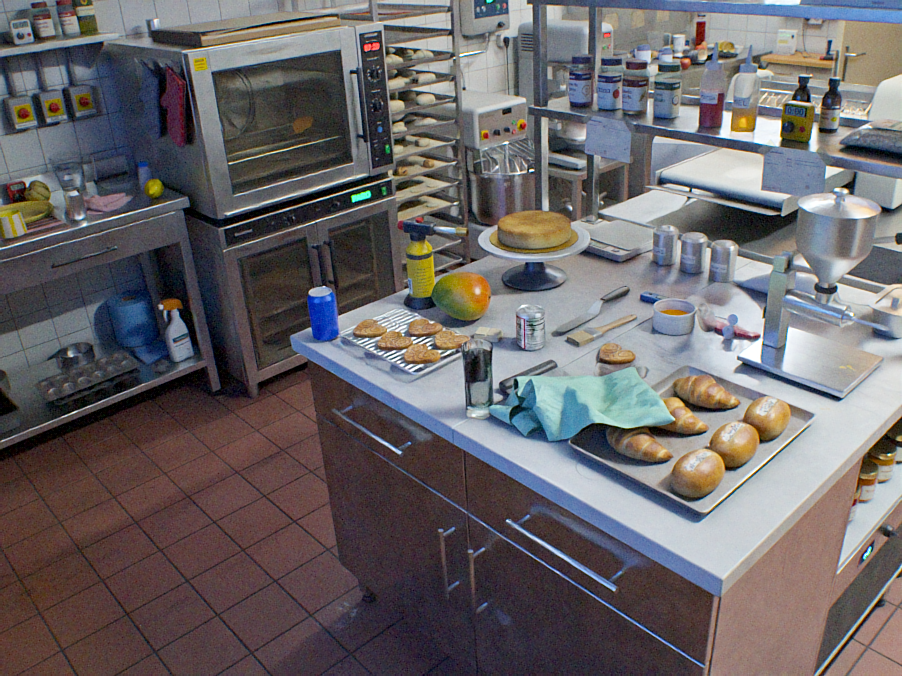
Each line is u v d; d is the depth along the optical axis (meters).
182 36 2.956
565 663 1.638
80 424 3.387
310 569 2.545
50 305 3.483
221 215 3.047
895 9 1.523
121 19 3.320
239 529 2.734
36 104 3.199
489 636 1.833
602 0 2.001
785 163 1.794
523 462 1.485
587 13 5.219
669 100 2.054
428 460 1.761
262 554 2.618
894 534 1.879
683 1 1.840
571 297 2.111
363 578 2.250
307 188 3.269
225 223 3.126
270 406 3.437
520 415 1.583
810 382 1.639
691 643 1.333
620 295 2.081
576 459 1.484
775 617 1.508
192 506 2.858
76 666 2.235
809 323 1.910
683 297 2.075
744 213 2.618
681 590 1.307
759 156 2.720
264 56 2.966
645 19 5.640
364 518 2.107
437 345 1.839
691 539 1.277
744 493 1.370
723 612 1.302
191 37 2.908
